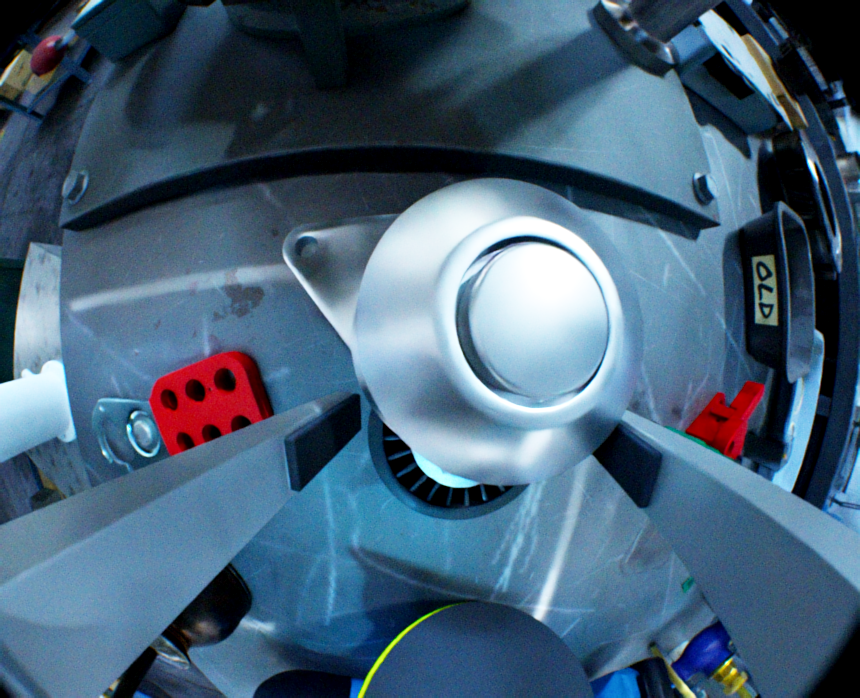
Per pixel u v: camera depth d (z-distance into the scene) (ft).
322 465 0.176
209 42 0.213
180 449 0.330
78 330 0.316
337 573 0.414
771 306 0.321
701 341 0.401
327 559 0.408
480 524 0.415
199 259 0.325
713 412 0.393
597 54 0.256
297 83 0.250
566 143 0.285
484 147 0.282
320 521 0.395
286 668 0.464
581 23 0.241
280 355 0.355
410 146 0.279
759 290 0.348
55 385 0.766
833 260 0.224
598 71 0.263
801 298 0.320
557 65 0.261
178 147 0.249
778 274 0.285
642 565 0.484
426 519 0.406
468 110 0.272
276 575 0.409
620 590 0.492
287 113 0.257
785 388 0.420
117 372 0.336
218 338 0.345
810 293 0.287
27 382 0.614
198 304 0.335
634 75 0.263
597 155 0.289
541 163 0.293
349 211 0.333
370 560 0.413
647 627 0.567
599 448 0.176
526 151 0.285
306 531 0.397
